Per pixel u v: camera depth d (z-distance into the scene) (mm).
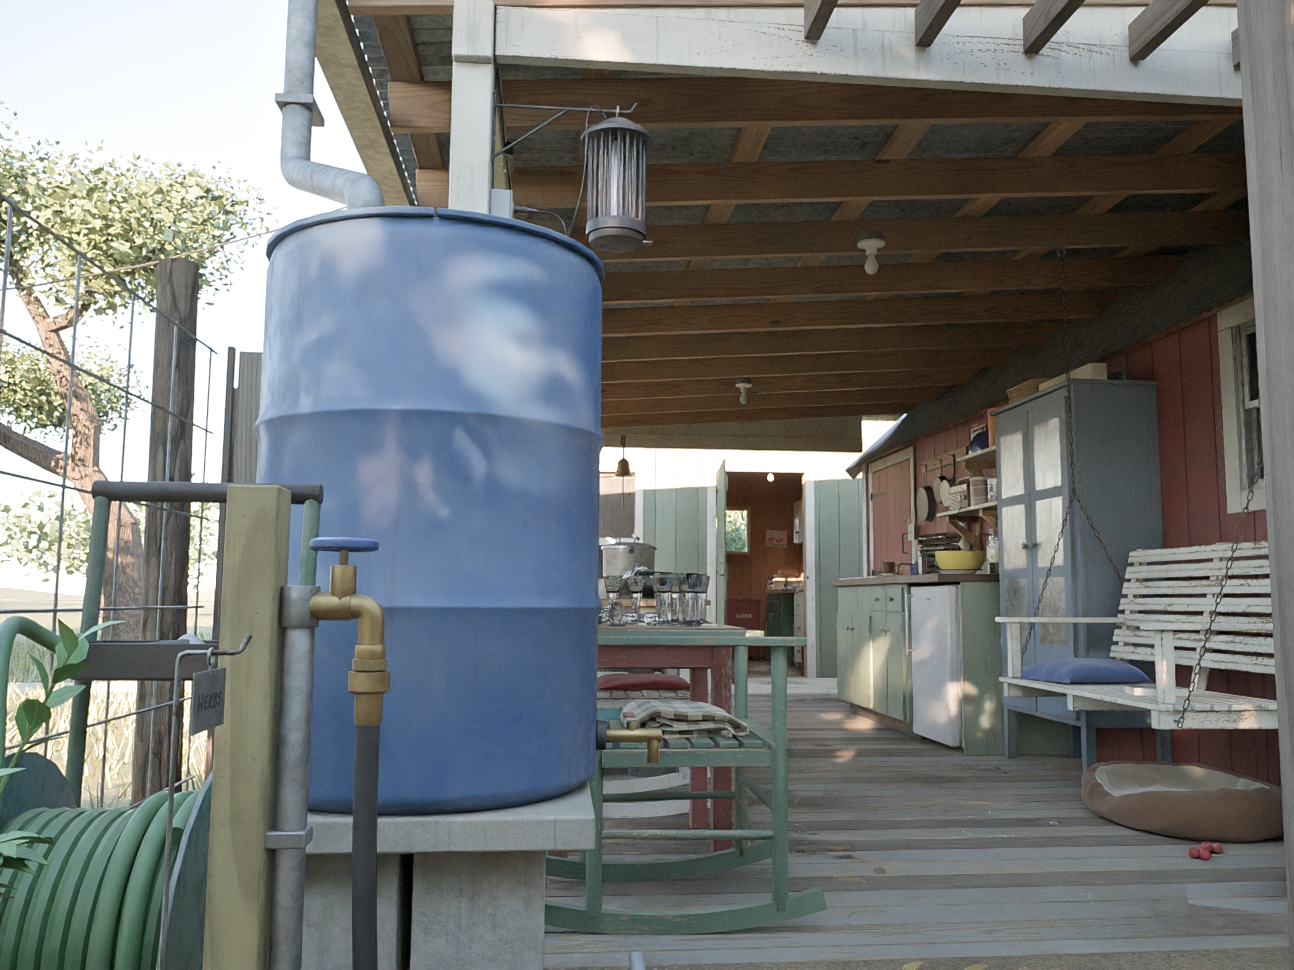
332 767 1439
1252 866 3011
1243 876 2900
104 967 959
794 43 2449
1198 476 4212
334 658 1456
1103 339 5071
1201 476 4192
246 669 884
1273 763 3741
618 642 2404
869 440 10498
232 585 891
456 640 1465
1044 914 2539
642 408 7971
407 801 1429
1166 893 2727
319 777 1443
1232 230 4551
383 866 1491
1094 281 5126
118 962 958
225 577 891
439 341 1502
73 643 681
